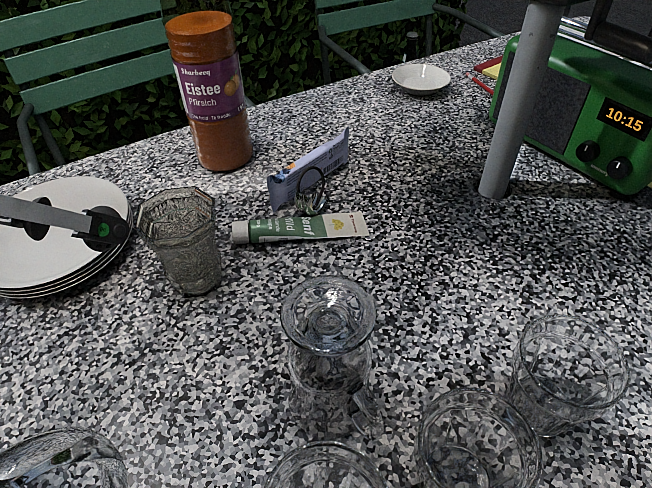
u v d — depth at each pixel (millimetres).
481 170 655
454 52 952
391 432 393
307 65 1689
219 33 529
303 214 598
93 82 1082
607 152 573
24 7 1133
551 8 437
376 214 594
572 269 518
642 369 425
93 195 595
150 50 1352
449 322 472
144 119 1492
